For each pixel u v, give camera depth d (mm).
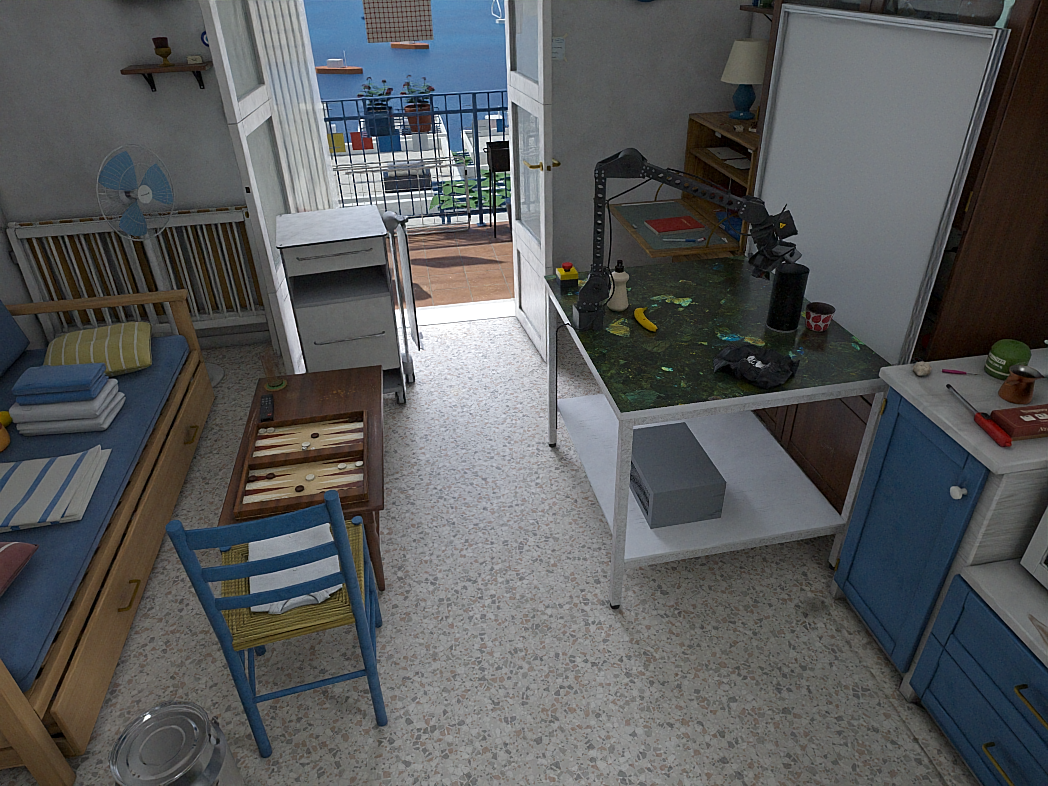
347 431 2524
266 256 3184
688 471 2351
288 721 2039
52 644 1925
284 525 1523
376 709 1980
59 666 1894
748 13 3583
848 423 2448
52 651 1906
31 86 3216
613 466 2632
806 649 2199
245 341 4023
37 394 2522
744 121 3403
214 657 2233
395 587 2459
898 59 1912
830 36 2183
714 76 3716
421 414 3374
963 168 1732
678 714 2025
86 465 2366
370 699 2092
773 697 2063
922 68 1832
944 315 1980
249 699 1830
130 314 3839
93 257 3592
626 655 2198
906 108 1905
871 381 2031
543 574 2492
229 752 1688
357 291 3132
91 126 3340
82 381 2513
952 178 1754
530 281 3812
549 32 2908
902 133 1932
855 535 2162
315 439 2487
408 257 3084
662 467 2373
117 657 2172
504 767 1908
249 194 3034
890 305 2065
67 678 1896
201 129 3428
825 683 2097
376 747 1965
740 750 1930
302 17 3393
